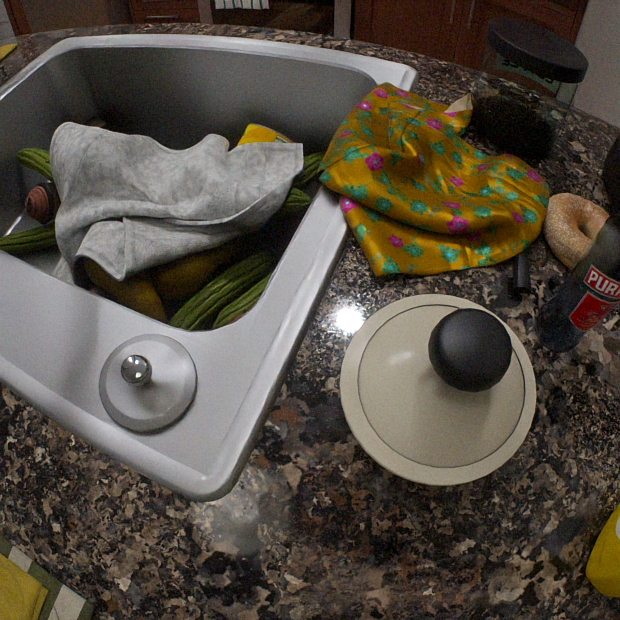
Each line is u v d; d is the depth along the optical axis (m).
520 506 0.223
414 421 0.186
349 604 0.199
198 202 0.487
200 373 0.274
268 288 0.307
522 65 0.299
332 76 0.487
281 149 0.538
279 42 0.504
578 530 0.208
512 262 0.318
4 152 0.556
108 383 0.263
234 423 0.257
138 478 0.240
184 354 0.275
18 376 0.270
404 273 0.305
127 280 0.450
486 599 0.192
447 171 0.365
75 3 1.713
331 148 0.355
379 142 0.372
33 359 0.279
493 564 0.205
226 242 0.513
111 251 0.438
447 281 0.310
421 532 0.220
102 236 0.441
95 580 0.202
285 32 0.531
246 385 0.270
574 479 0.227
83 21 1.820
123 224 0.471
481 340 0.166
